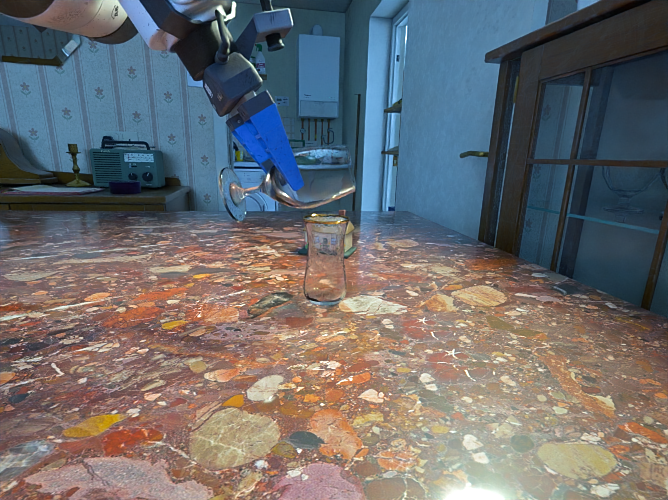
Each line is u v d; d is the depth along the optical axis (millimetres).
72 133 1589
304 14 3767
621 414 273
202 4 314
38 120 1557
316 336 376
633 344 378
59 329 380
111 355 334
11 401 272
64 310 425
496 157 894
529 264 655
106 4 358
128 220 975
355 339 372
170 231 854
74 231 830
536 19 968
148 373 308
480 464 225
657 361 347
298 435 244
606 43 580
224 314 423
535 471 221
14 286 495
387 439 242
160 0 297
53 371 309
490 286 537
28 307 431
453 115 1341
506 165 818
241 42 353
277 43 369
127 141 1472
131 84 1581
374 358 338
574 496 206
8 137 1453
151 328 386
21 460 221
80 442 235
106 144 1592
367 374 313
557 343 375
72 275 542
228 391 287
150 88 1597
